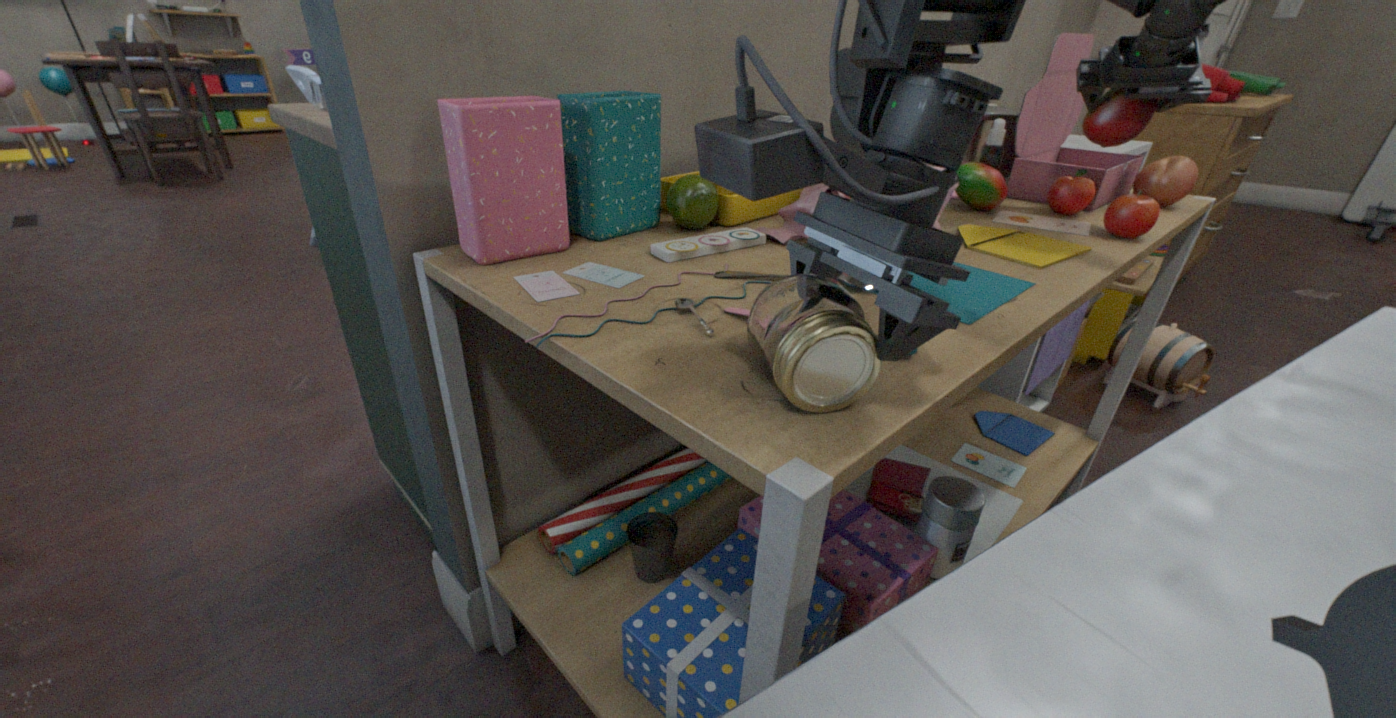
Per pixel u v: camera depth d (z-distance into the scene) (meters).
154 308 2.357
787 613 0.392
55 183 4.182
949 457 1.232
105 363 1.963
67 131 5.756
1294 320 2.448
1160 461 0.461
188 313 2.322
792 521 0.356
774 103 1.064
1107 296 1.959
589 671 0.801
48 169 4.561
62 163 4.769
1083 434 1.314
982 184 0.904
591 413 1.046
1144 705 0.290
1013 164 1.099
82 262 2.801
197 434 1.626
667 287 0.627
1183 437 0.490
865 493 1.128
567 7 0.745
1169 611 0.338
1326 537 0.393
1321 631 0.167
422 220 0.723
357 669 1.031
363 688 1.002
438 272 0.670
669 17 0.850
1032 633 0.323
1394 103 3.713
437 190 0.722
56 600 1.152
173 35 5.992
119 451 1.556
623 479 1.175
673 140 0.940
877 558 0.894
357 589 1.180
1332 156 3.958
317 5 0.622
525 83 0.745
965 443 1.275
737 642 0.720
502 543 1.018
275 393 1.817
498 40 0.704
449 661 1.048
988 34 0.351
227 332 2.181
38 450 1.556
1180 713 0.287
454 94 0.693
